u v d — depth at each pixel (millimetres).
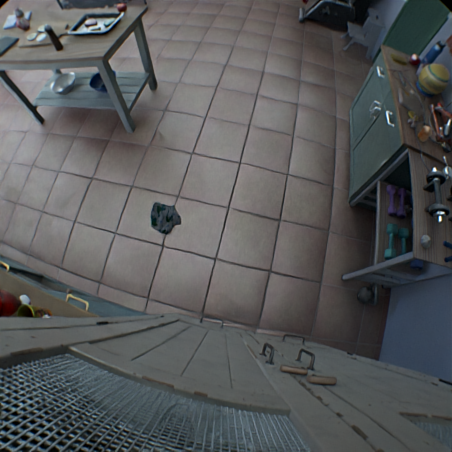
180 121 2067
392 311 1526
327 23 2668
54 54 1235
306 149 2013
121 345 406
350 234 1818
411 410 267
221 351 633
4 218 1802
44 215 1816
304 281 1718
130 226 1805
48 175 1919
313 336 1613
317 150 2014
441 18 1264
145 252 1755
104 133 2034
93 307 1119
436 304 1093
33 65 1318
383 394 364
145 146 1994
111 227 1800
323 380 403
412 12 1610
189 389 274
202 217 1833
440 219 900
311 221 1840
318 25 2629
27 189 1882
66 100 1882
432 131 1124
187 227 1811
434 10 1338
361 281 1720
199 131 2039
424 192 1036
